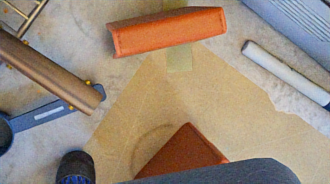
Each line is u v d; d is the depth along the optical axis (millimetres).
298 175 479
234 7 452
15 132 415
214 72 455
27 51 356
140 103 449
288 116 470
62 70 363
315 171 481
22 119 414
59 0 429
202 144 392
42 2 393
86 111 367
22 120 414
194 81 454
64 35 434
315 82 471
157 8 442
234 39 455
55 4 429
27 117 415
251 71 461
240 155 469
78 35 435
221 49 455
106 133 448
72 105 367
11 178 443
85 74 440
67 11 431
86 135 447
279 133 471
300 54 466
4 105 434
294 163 477
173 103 453
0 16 424
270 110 467
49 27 431
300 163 478
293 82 455
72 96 362
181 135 439
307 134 474
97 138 447
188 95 454
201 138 402
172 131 456
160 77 449
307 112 474
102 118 447
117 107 446
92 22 436
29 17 393
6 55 353
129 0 438
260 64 452
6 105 434
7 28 392
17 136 439
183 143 423
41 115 416
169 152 432
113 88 445
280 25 422
